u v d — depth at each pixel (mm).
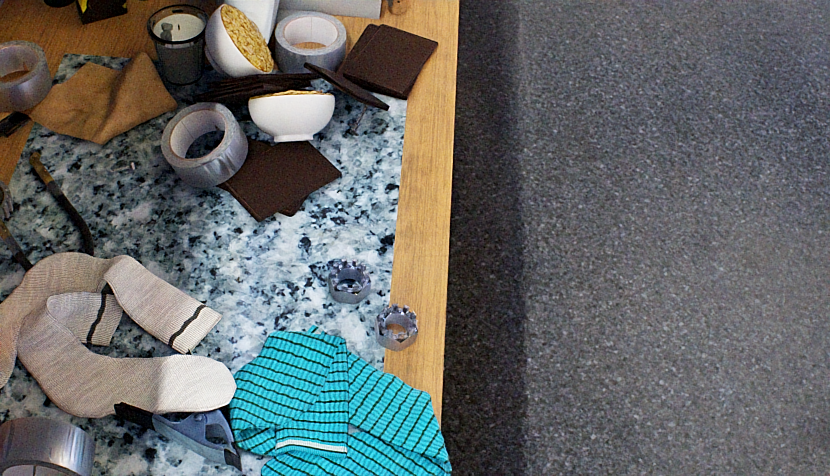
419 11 1586
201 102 1309
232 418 1073
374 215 1305
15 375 1105
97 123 1331
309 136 1317
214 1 1561
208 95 1288
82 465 968
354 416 1108
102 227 1253
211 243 1252
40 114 1360
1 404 1080
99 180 1302
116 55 1462
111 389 1098
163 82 1430
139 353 1141
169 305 1177
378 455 1083
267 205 1280
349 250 1265
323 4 1547
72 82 1401
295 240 1267
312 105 1281
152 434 1077
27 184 1287
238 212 1288
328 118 1316
